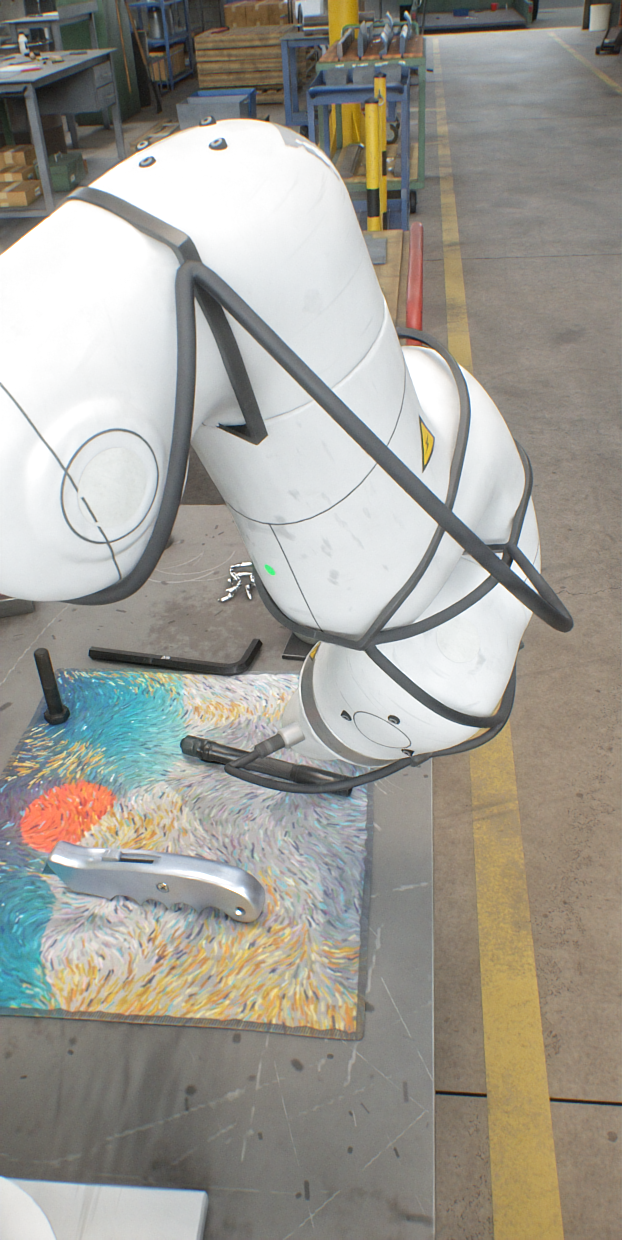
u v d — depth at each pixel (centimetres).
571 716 215.2
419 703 42.5
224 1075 54.9
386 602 36.8
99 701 82.9
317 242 27.2
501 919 172.1
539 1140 140.4
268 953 61.2
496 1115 143.7
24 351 23.3
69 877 65.0
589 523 283.8
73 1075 55.4
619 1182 135.2
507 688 46.5
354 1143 51.4
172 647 88.9
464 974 163.5
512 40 1512.8
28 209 590.1
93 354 24.1
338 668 45.1
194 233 25.3
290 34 808.3
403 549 35.5
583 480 305.9
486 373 384.3
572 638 238.7
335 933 62.2
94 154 861.4
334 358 29.3
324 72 516.6
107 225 25.2
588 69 1160.6
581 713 215.8
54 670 87.0
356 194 666.3
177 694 83.1
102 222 25.3
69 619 93.6
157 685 84.2
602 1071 148.4
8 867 68.2
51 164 625.7
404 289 280.4
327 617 37.4
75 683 85.2
